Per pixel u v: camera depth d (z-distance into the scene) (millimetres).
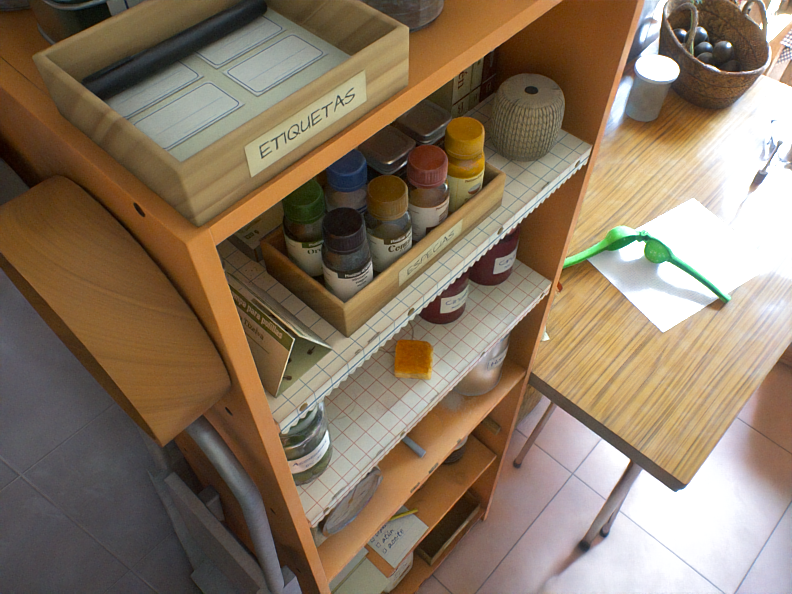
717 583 1722
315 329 627
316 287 599
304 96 374
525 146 727
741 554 1763
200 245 373
